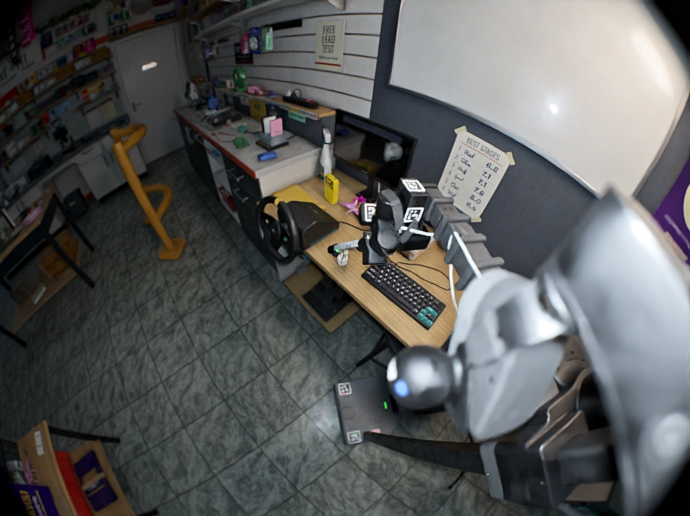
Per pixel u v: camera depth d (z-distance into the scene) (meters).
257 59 1.224
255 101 1.288
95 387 0.916
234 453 0.911
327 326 1.454
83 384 0.891
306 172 1.178
